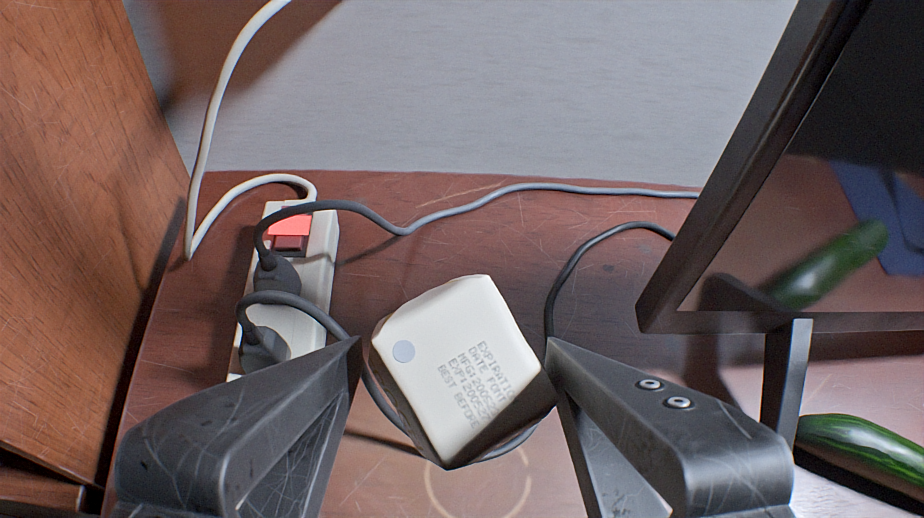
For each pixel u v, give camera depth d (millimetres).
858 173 181
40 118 254
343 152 486
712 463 70
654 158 494
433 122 459
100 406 330
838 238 217
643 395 96
